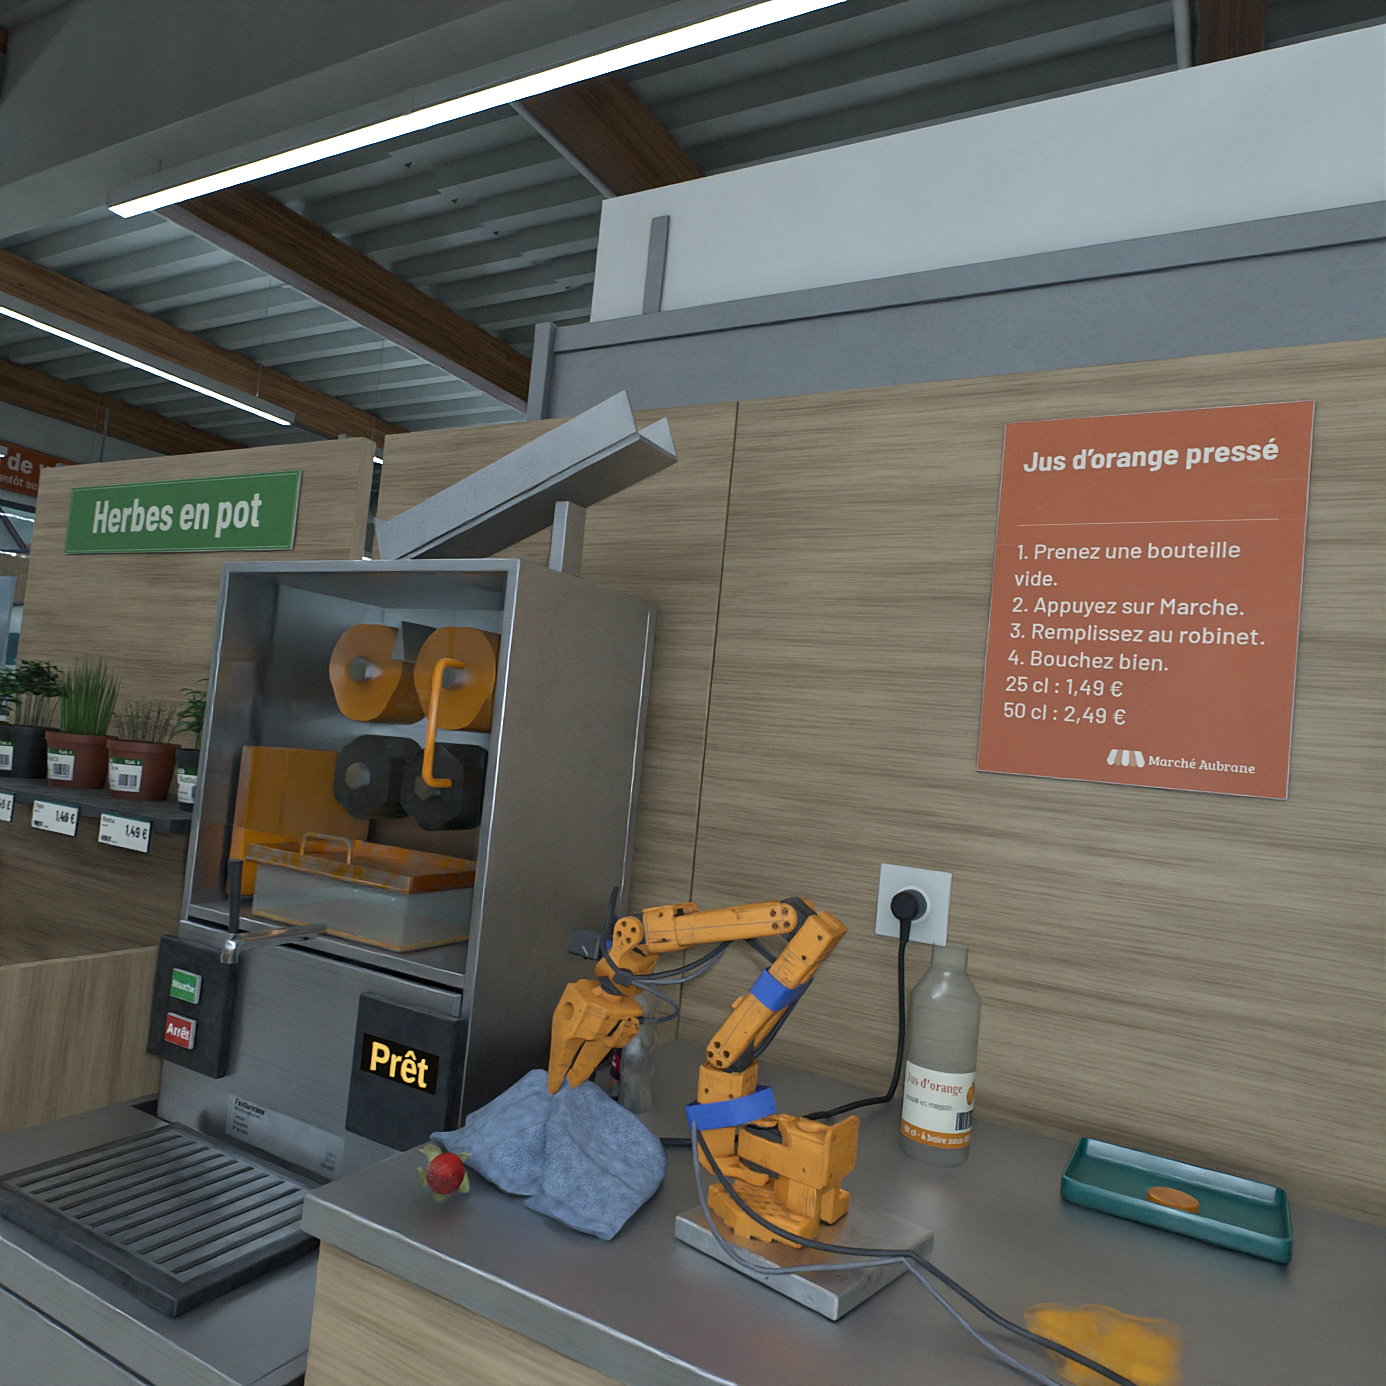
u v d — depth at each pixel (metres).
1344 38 1.091
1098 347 1.173
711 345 1.434
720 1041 0.778
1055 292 1.203
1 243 6.029
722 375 1.421
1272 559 0.996
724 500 1.315
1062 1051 1.056
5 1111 1.238
